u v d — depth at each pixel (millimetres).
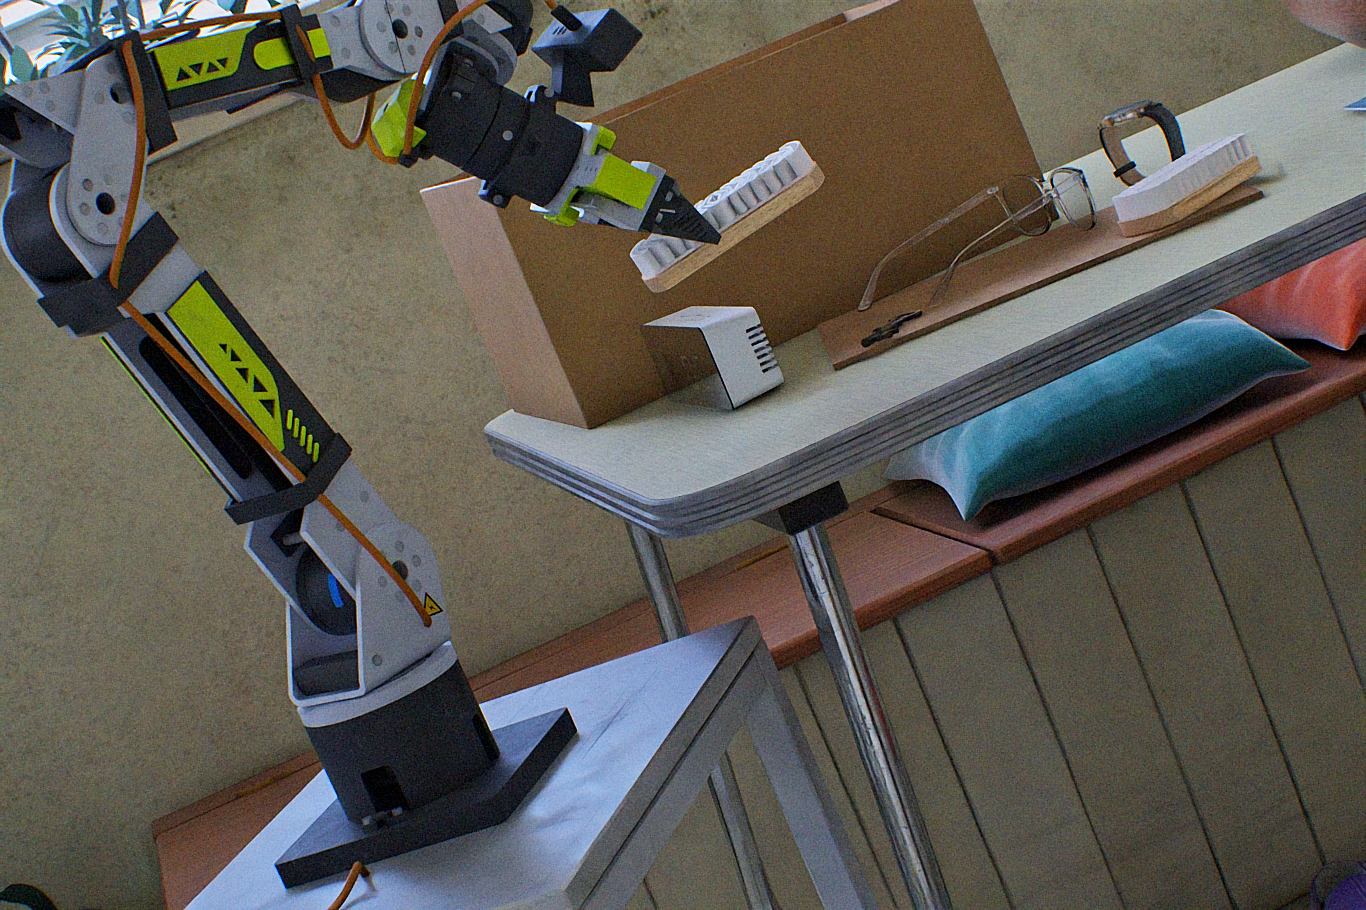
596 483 1674
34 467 2602
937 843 2391
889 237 1943
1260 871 2469
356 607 1446
